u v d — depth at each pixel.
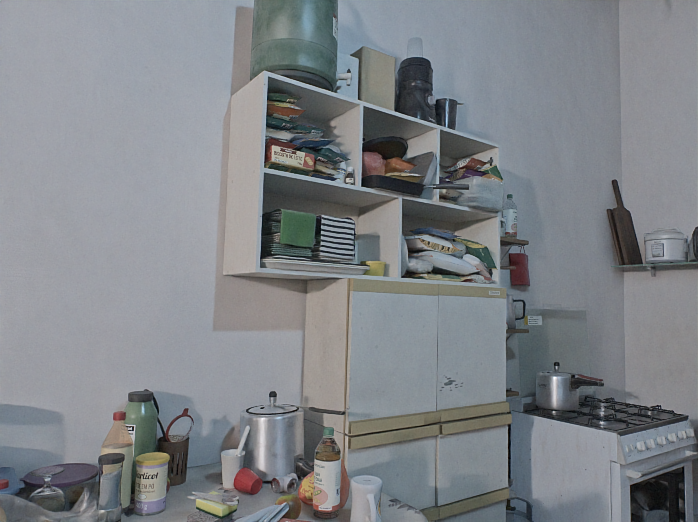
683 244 3.198
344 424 1.822
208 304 1.881
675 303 3.351
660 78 3.527
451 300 2.138
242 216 1.809
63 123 1.638
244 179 1.818
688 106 3.372
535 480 2.596
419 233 2.295
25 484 1.413
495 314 2.295
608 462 2.308
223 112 1.954
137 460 1.452
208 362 1.870
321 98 1.935
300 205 2.122
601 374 3.395
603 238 3.499
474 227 2.542
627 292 3.604
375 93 2.165
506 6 3.009
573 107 3.368
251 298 1.981
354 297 1.851
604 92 3.609
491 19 2.922
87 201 1.667
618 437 2.285
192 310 1.846
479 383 2.211
